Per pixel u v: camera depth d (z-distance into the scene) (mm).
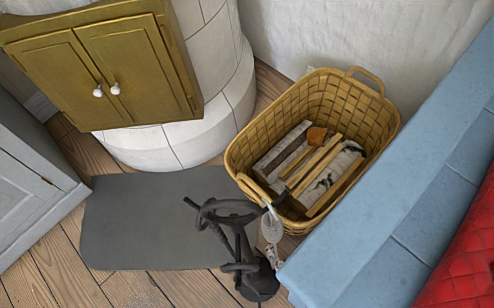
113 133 943
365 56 850
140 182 1086
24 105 1180
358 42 834
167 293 905
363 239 273
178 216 1011
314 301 258
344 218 283
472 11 543
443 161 290
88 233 1020
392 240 458
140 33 580
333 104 988
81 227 1037
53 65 636
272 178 937
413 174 289
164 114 810
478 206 417
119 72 669
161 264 945
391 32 729
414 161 295
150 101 761
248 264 364
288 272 272
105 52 616
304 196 868
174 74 687
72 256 993
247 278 423
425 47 684
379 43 781
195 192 1043
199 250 951
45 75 660
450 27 602
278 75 1238
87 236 1016
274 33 1093
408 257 443
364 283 435
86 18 554
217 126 978
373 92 844
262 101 1187
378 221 277
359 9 754
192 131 942
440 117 310
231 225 360
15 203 890
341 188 863
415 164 293
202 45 758
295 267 273
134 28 572
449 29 607
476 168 490
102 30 571
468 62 333
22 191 887
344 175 878
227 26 813
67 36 576
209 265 927
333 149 922
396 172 293
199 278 916
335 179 879
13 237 952
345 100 940
